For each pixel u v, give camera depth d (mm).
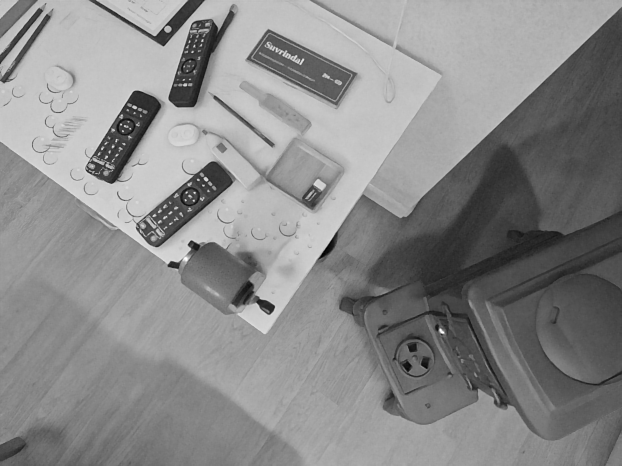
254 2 611
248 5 610
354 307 1059
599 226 675
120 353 1199
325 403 1161
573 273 632
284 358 1191
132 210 534
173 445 1138
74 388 1176
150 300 1235
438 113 693
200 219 530
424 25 538
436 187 1313
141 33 600
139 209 534
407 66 582
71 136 560
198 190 519
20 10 606
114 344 1205
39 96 576
